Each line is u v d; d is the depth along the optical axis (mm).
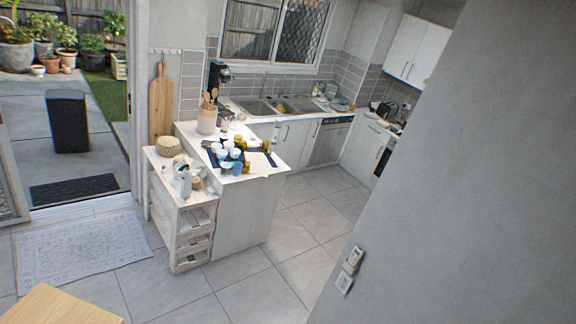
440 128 1078
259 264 2812
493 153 964
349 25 3987
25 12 4726
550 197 869
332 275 1653
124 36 5415
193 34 2398
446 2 3640
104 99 4543
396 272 1330
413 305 1292
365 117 4096
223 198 2313
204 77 3183
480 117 974
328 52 4030
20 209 2437
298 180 4076
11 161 2205
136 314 2173
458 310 1142
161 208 2652
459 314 1142
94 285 2260
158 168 2370
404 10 3728
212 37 2989
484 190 1003
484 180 998
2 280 2106
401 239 1282
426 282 1226
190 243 2675
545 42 816
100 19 5388
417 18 3630
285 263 2898
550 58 814
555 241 876
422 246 1213
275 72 3678
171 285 2424
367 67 3935
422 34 3621
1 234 2381
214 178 2325
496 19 892
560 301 890
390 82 4397
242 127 2972
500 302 1022
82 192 2945
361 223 1434
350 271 1503
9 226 2455
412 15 3874
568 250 856
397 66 3938
